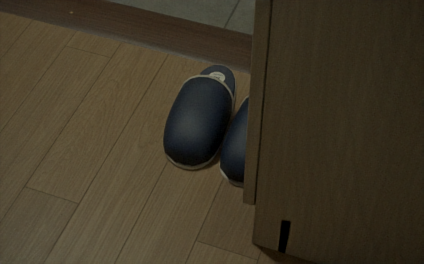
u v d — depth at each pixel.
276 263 1.020
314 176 0.872
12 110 1.230
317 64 0.732
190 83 1.188
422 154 0.774
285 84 0.771
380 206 0.869
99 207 1.089
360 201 0.876
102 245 1.043
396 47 0.679
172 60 1.314
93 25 1.378
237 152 1.102
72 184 1.120
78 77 1.285
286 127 0.823
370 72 0.714
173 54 1.324
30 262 1.024
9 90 1.263
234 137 1.117
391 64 0.696
